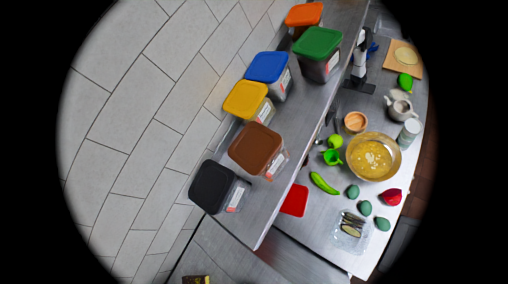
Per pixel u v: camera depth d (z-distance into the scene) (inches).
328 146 37.47
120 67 11.46
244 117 17.80
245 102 18.56
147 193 16.80
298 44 18.55
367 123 35.47
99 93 10.94
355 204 30.74
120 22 10.24
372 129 34.53
